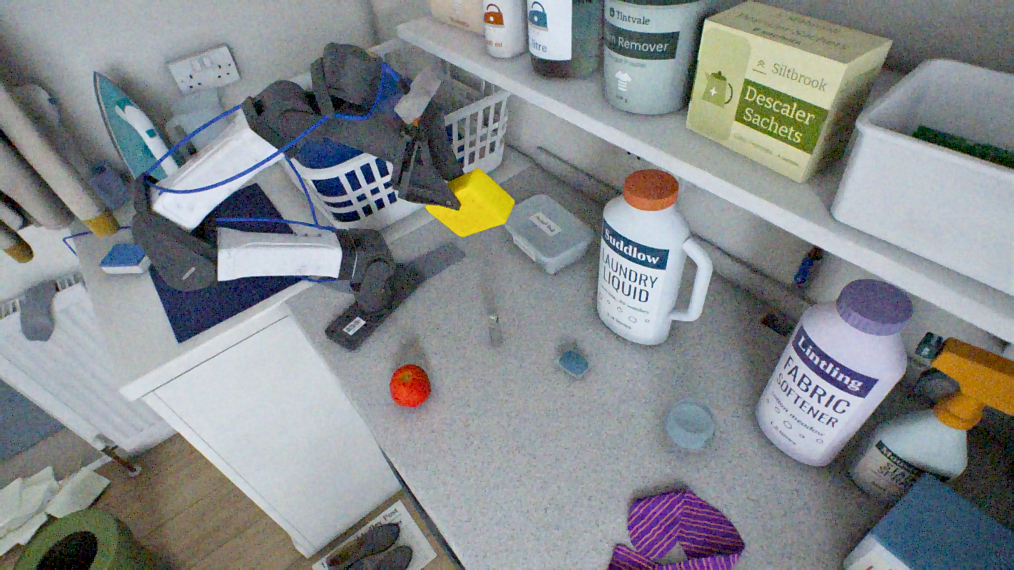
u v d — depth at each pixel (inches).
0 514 65.36
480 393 31.93
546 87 24.50
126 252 42.68
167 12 48.15
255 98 26.38
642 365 32.22
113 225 44.00
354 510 60.92
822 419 24.30
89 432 65.31
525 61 26.63
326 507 57.03
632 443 28.84
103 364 58.50
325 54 25.55
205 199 26.55
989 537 20.13
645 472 27.67
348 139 27.41
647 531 25.55
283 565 60.15
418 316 36.68
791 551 24.46
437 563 58.79
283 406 44.79
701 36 19.89
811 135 16.85
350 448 53.95
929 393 28.61
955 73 16.21
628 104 21.87
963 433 21.28
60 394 57.29
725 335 33.16
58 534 52.64
